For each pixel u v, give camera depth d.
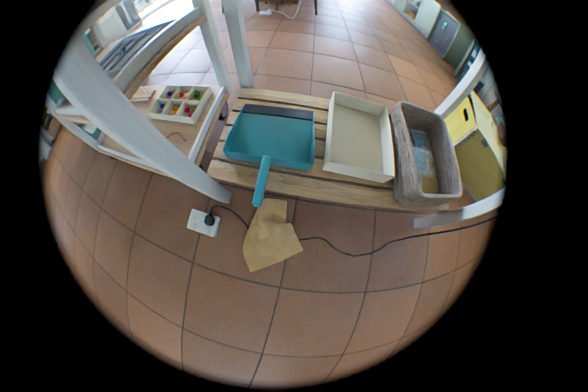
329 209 0.563
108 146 0.547
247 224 0.549
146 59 0.232
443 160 0.387
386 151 0.430
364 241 0.503
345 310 0.391
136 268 0.447
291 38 1.088
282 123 0.506
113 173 0.637
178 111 0.558
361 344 0.295
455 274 0.333
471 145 0.389
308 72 0.888
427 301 0.321
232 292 0.441
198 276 0.461
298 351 0.317
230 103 0.792
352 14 1.489
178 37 0.283
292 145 0.472
